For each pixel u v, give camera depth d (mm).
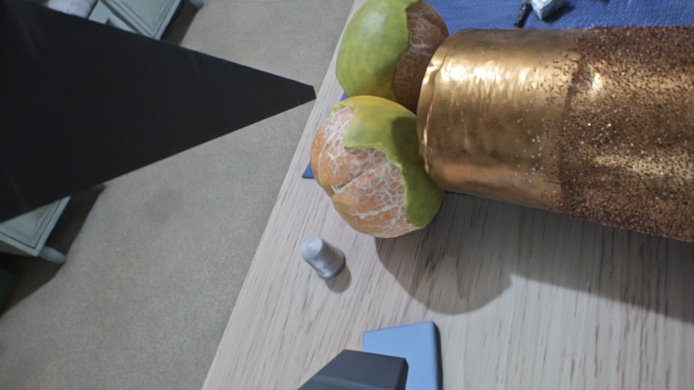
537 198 228
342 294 307
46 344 1725
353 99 274
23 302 1913
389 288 294
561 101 205
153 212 1793
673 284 227
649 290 231
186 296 1514
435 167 250
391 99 304
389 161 253
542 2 328
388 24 295
